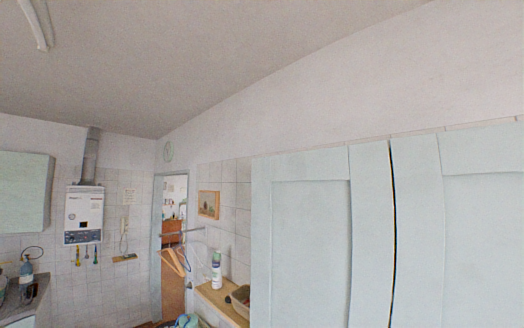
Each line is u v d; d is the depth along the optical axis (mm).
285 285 379
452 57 364
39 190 1137
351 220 302
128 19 525
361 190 290
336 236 317
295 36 630
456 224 190
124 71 822
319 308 315
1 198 940
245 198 913
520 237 145
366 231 275
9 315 810
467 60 338
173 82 951
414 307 201
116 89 987
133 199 1985
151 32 597
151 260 1984
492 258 156
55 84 848
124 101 1150
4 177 963
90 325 1417
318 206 351
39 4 382
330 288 308
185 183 5645
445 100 381
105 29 550
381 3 443
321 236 338
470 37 333
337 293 297
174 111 1351
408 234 230
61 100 1048
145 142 2158
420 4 411
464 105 346
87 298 1465
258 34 628
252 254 454
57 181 1443
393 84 485
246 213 895
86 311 1426
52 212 1379
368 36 545
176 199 5357
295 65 774
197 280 1172
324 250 329
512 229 149
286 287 377
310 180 364
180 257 4047
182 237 4978
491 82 305
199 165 1314
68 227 1334
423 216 219
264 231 435
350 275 287
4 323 788
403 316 208
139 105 1225
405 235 232
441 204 203
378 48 520
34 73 714
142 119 1505
